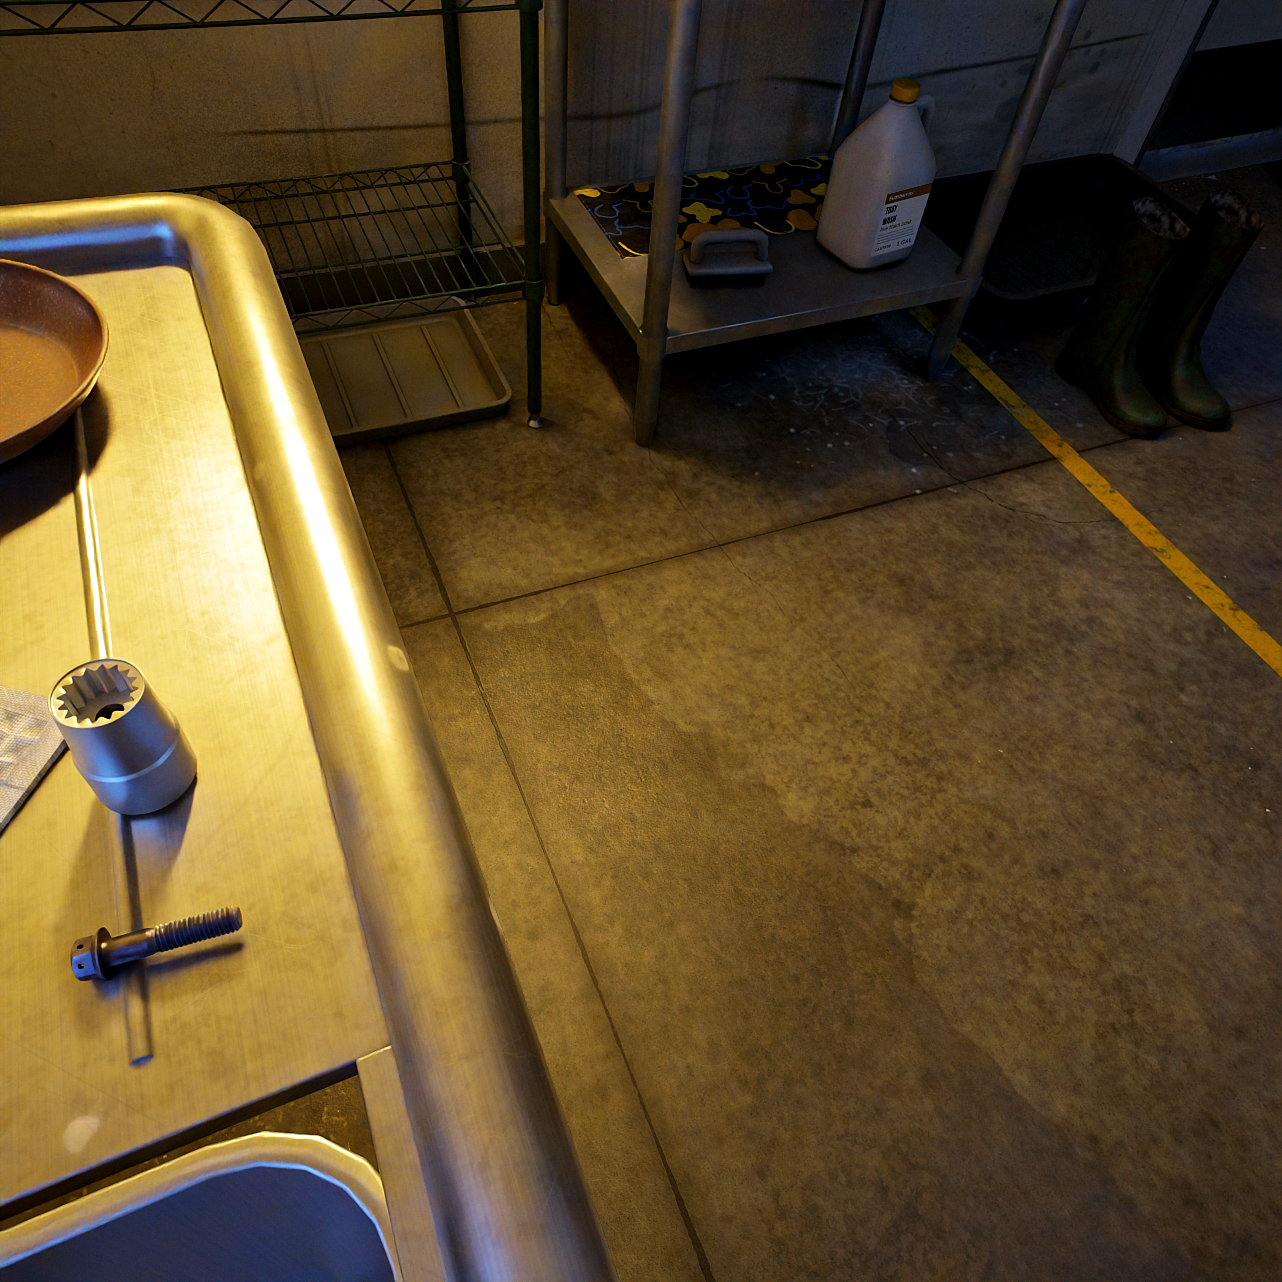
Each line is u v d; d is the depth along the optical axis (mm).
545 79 1754
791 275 1794
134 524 389
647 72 1887
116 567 374
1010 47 2169
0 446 379
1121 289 1868
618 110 1919
